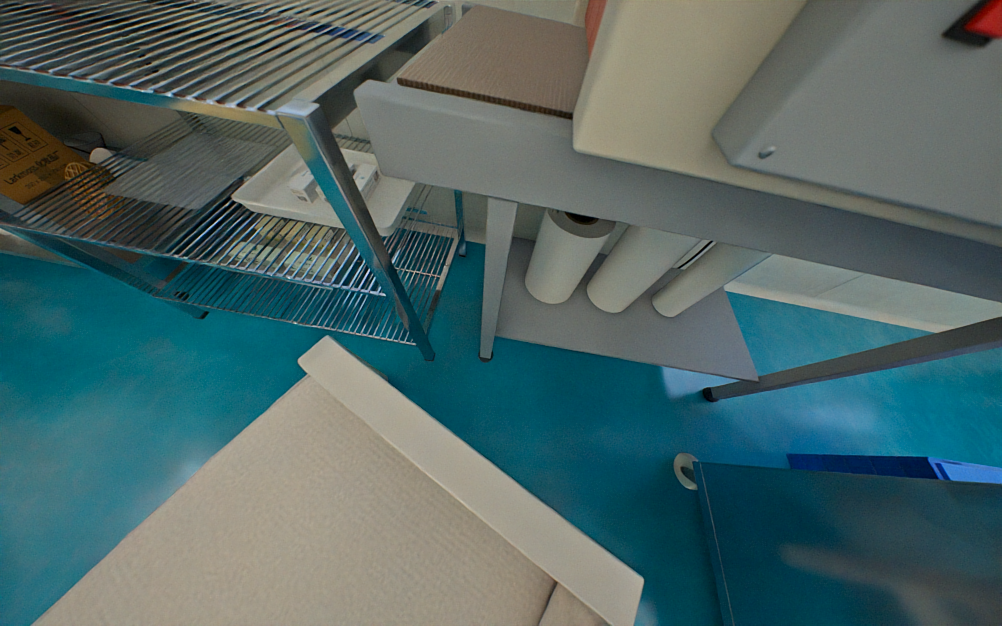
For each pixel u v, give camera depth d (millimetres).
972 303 1105
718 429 876
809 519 429
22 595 504
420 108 230
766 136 144
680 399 916
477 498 263
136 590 272
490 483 271
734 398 943
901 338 1215
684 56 153
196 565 290
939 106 121
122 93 217
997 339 393
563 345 736
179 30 280
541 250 652
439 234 1193
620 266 664
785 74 132
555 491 726
